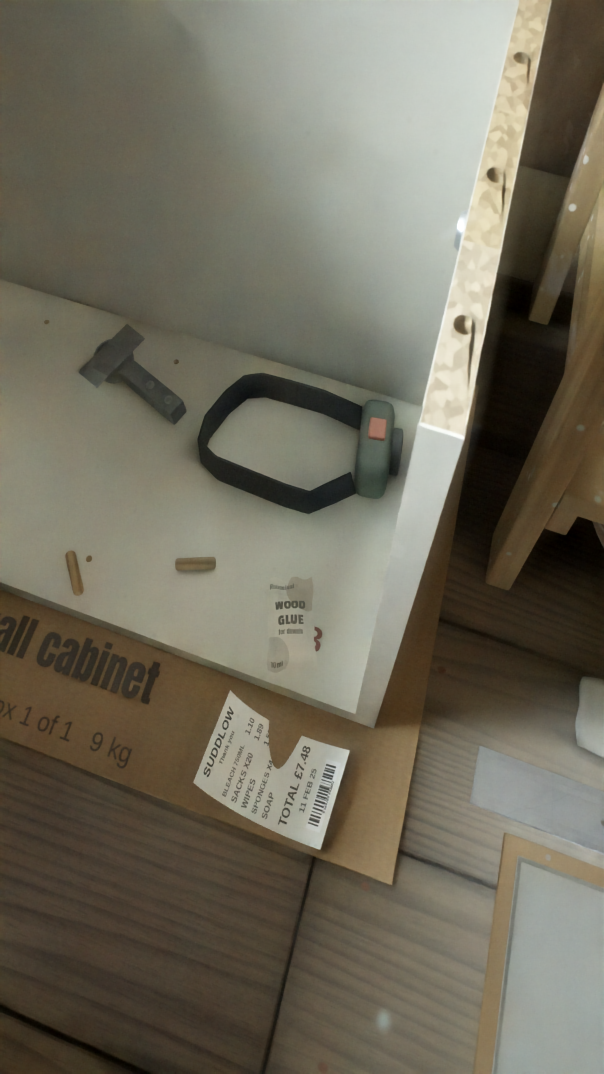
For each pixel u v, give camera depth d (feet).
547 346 1.978
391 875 1.364
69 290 1.896
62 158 1.545
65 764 1.452
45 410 1.763
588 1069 1.235
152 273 1.738
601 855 1.403
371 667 1.210
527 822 1.416
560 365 1.950
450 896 1.364
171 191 1.518
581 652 1.587
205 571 1.581
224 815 1.405
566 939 1.321
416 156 1.272
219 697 1.508
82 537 1.611
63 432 1.736
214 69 1.268
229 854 1.386
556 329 2.007
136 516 1.638
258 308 1.714
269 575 1.581
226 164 1.418
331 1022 1.268
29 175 1.617
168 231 1.612
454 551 1.691
